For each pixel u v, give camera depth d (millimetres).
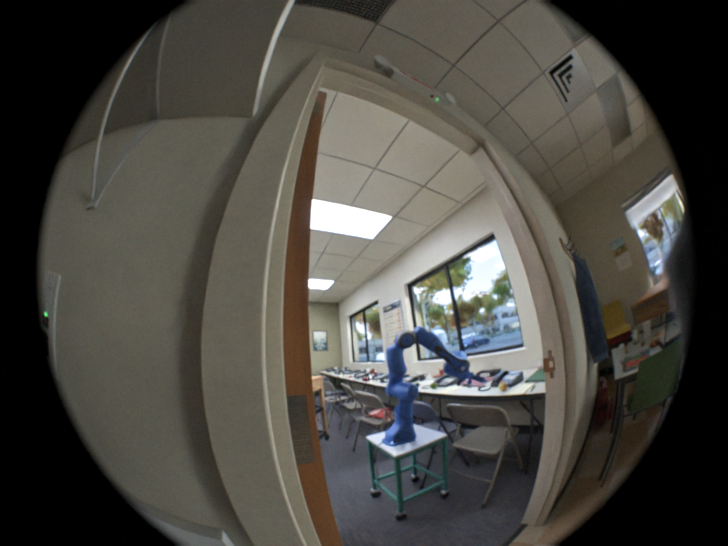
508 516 318
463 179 1974
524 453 903
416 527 492
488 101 1055
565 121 939
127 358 68
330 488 1006
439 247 2779
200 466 65
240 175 153
